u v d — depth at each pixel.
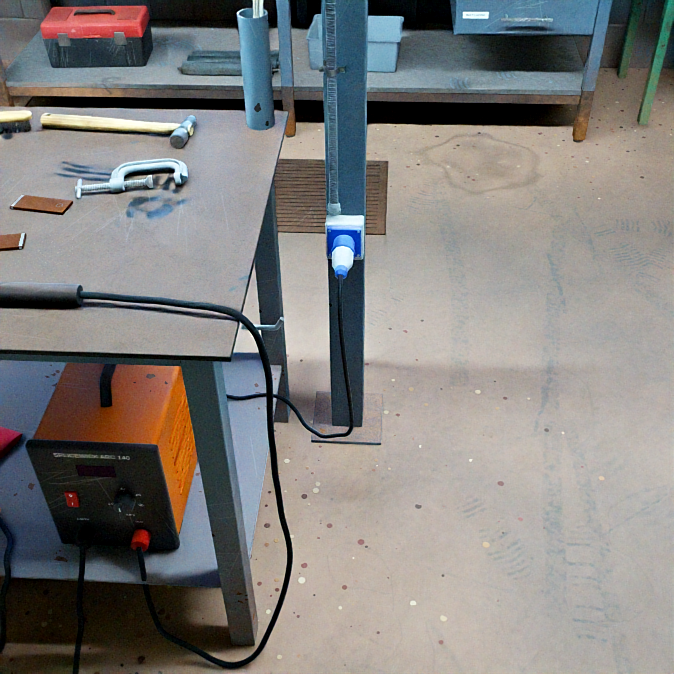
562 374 2.345
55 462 1.516
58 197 1.490
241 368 2.080
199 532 1.713
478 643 1.744
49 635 1.771
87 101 3.685
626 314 2.537
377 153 3.300
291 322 2.531
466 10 3.034
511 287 2.645
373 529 1.962
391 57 3.318
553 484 2.054
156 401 1.575
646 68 3.859
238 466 1.843
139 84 3.322
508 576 1.862
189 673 1.704
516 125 3.459
